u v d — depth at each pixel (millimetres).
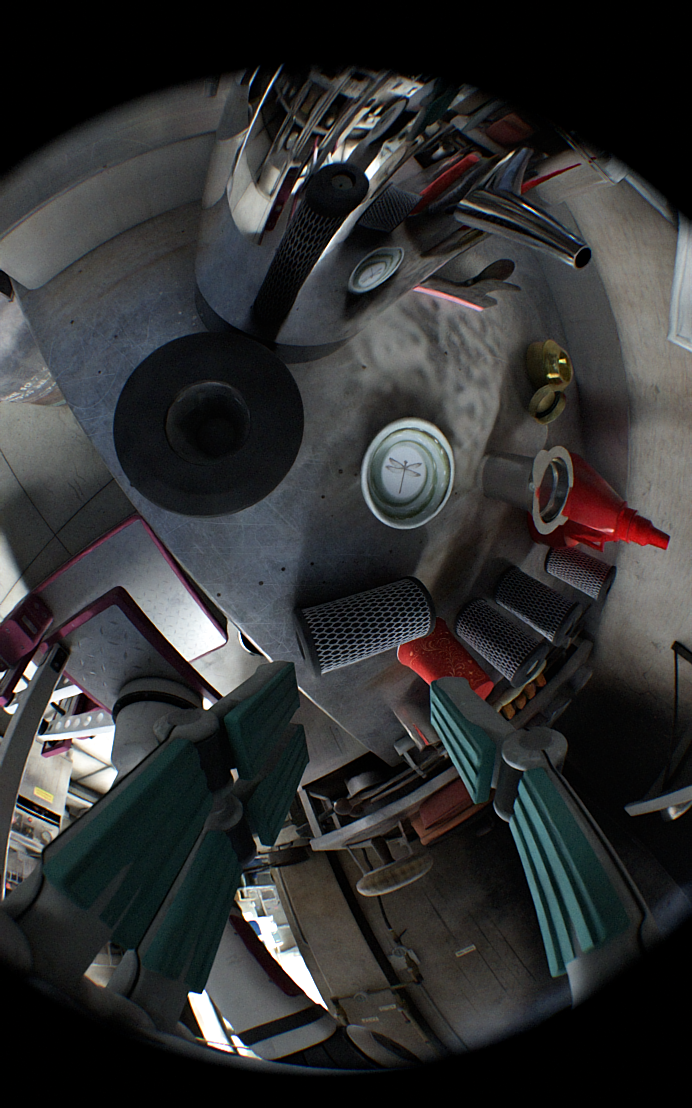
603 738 545
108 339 121
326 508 234
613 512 227
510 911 392
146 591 767
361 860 909
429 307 177
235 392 82
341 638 224
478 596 357
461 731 59
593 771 622
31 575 782
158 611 806
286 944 1234
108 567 696
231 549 222
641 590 328
